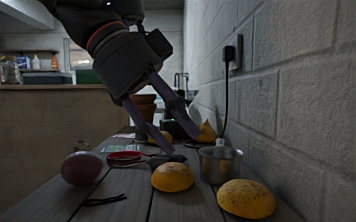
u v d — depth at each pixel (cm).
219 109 83.2
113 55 27.2
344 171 22.3
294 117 31.5
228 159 37.8
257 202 27.9
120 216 29.3
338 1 23.2
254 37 46.9
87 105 118.2
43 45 372.4
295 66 31.2
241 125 56.3
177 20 365.2
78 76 115.0
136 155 55.7
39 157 121.9
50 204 32.5
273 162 38.2
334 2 23.8
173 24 366.0
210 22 101.7
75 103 118.1
